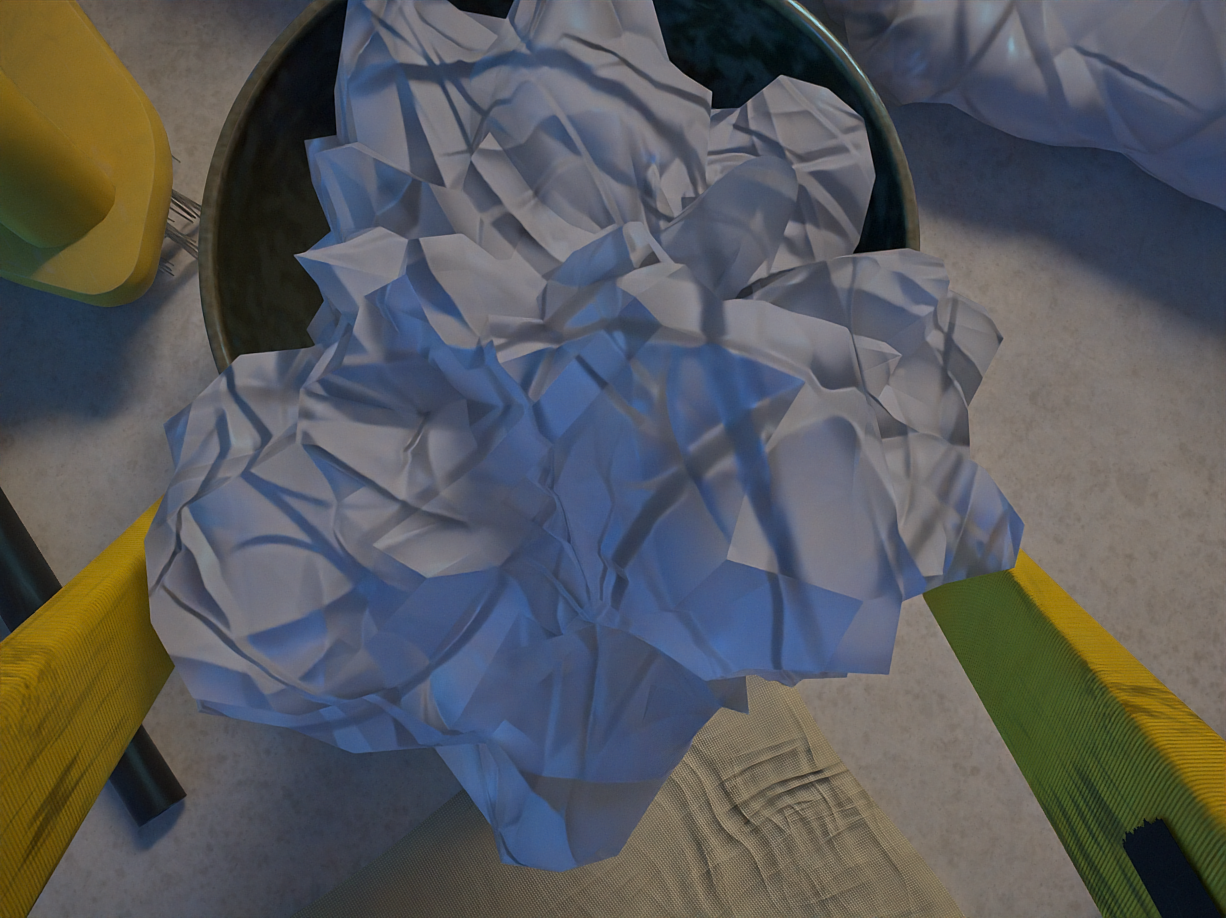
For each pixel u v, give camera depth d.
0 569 0.214
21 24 0.210
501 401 0.075
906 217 0.178
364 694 0.080
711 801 0.226
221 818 0.222
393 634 0.078
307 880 0.221
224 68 0.250
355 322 0.072
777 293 0.083
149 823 0.222
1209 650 0.238
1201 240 0.254
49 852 0.066
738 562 0.056
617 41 0.084
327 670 0.077
